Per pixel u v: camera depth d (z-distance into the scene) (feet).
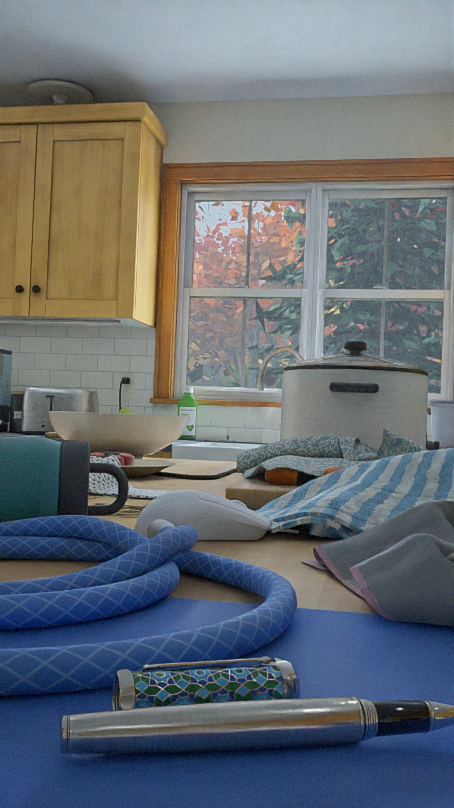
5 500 1.853
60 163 11.004
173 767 0.680
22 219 11.058
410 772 0.689
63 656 0.840
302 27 9.429
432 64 10.256
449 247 11.352
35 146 11.051
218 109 11.704
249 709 0.716
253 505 2.746
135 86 11.303
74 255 10.931
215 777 0.665
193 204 12.063
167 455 9.649
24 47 10.228
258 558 1.795
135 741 0.685
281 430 4.823
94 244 10.882
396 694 0.888
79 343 11.981
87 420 5.053
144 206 11.027
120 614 1.185
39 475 1.870
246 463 3.459
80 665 0.840
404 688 0.910
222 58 10.320
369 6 8.897
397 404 4.438
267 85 11.095
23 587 1.166
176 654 0.900
